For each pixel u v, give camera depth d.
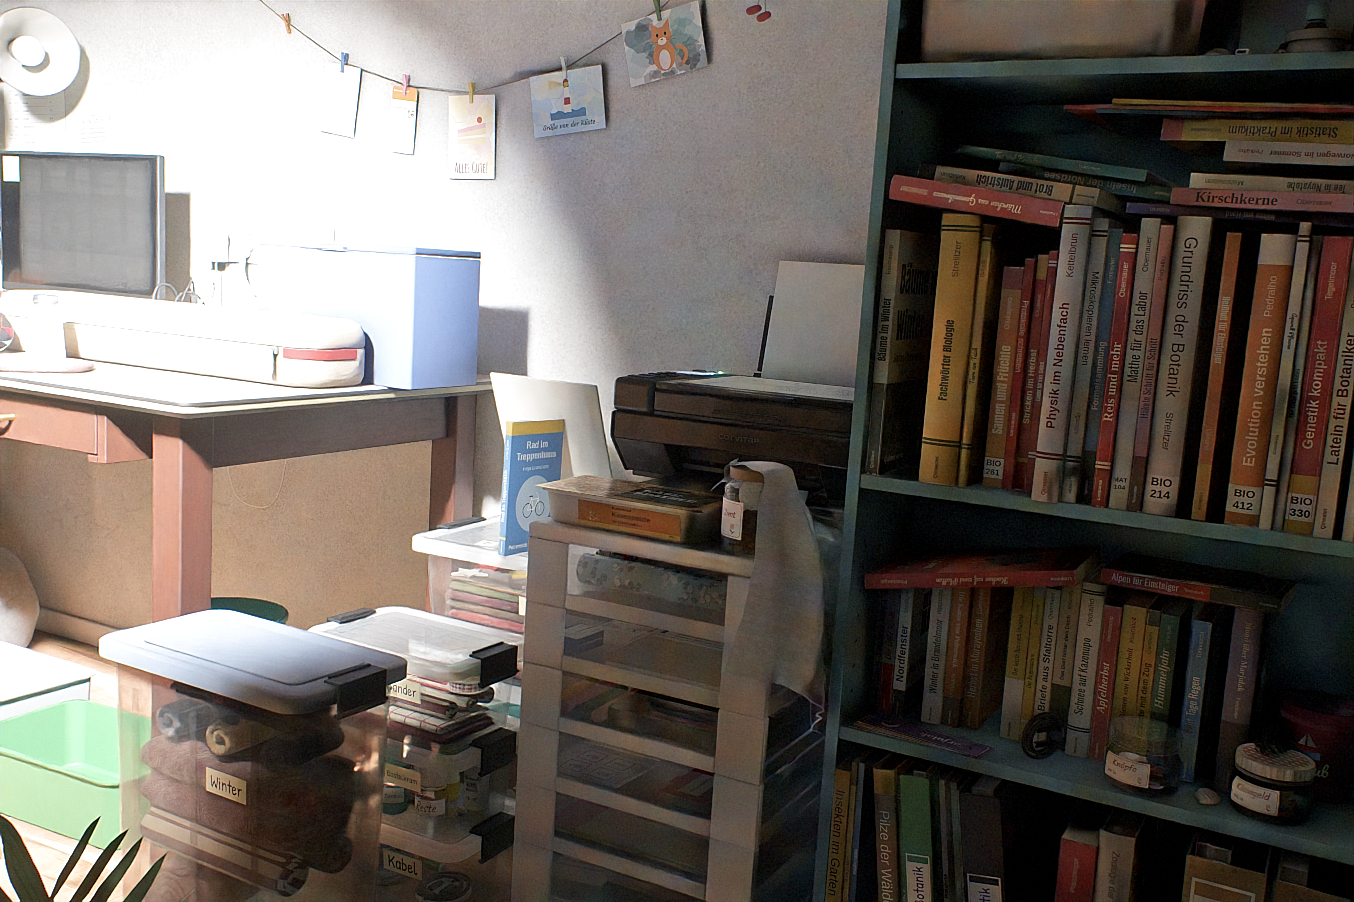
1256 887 1.296
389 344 2.016
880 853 1.558
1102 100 1.537
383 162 2.460
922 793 1.496
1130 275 1.361
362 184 2.490
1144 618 1.479
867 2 1.972
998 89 1.499
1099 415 1.400
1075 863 1.454
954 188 1.434
